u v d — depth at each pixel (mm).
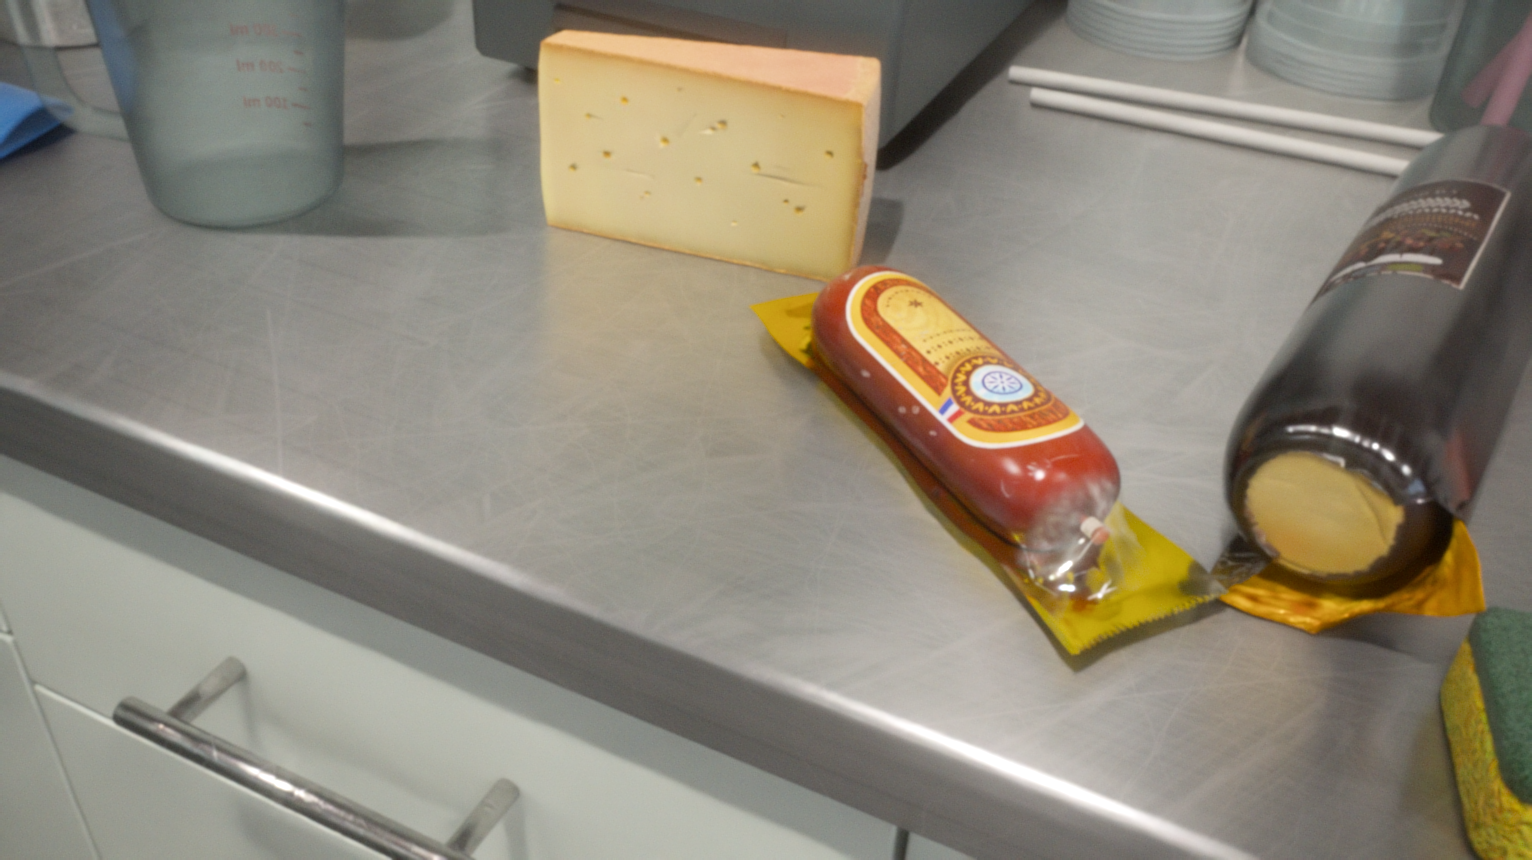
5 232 558
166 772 624
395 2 791
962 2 665
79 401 468
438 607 432
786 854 446
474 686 475
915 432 438
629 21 651
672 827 467
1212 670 390
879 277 480
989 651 392
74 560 556
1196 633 402
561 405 479
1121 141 681
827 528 432
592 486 444
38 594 586
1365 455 375
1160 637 400
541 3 668
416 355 500
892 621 400
